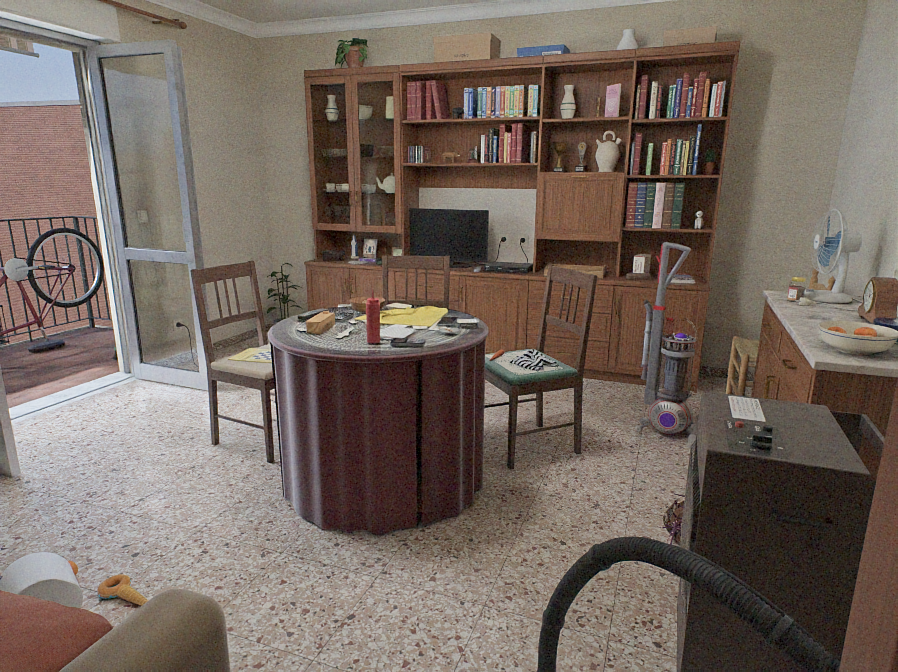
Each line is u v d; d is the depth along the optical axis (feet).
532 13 13.708
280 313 18.265
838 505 4.246
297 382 7.615
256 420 11.444
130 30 12.777
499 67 13.308
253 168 16.727
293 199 17.140
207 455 10.005
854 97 11.676
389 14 14.703
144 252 12.691
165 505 8.493
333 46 15.615
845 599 4.384
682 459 9.982
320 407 7.456
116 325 13.947
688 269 13.815
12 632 3.686
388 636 6.096
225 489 8.924
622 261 14.122
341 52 14.997
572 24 13.493
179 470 9.495
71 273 16.318
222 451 10.151
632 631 6.196
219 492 8.839
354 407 7.408
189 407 12.075
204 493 8.812
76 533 7.841
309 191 16.892
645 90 12.488
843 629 4.441
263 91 16.652
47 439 10.608
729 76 12.646
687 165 12.561
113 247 13.395
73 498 8.681
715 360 14.115
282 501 8.598
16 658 3.512
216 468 9.561
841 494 4.222
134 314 13.299
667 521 8.036
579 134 13.954
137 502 8.573
